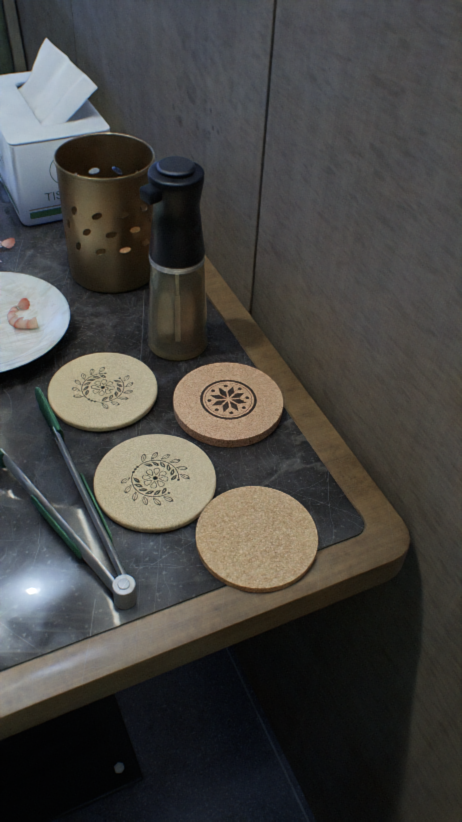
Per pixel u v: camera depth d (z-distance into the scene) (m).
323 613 0.832
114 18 0.946
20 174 0.811
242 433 0.624
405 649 0.665
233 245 0.782
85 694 0.483
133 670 0.489
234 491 0.584
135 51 0.905
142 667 0.492
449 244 0.456
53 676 0.476
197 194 0.594
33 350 0.682
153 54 0.849
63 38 1.224
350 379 0.622
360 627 0.746
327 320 0.632
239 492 0.584
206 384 0.666
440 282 0.475
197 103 0.768
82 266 0.756
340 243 0.577
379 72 0.474
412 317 0.514
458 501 0.523
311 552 0.546
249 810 1.105
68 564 0.537
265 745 1.174
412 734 0.700
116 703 1.201
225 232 0.793
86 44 1.103
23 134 0.802
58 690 0.471
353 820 0.933
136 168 0.764
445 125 0.430
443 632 0.593
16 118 0.830
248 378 0.674
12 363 0.664
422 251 0.483
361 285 0.565
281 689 1.075
